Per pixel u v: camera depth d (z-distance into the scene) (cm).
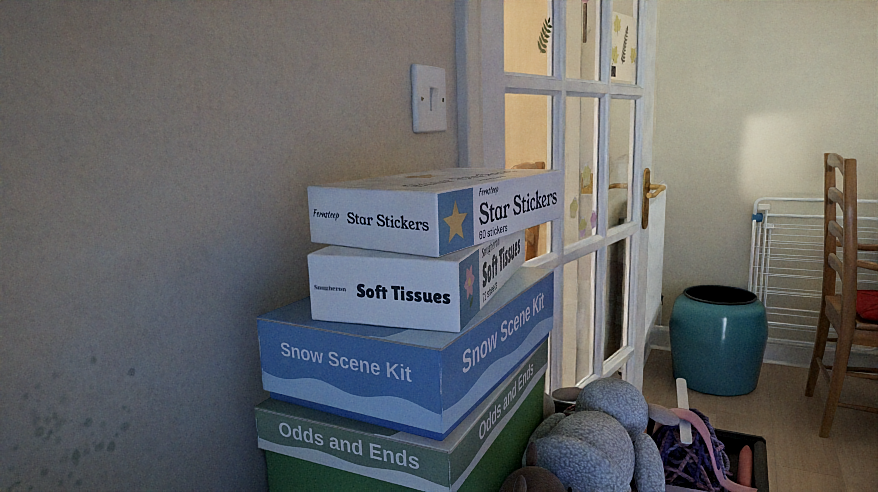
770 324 274.9
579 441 47.8
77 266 38.4
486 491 46.4
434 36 80.0
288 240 56.5
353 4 63.3
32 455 36.5
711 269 288.6
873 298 218.0
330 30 60.1
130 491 42.8
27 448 36.2
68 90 37.1
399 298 41.4
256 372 53.7
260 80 51.9
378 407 41.5
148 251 43.0
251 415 53.5
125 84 40.6
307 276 59.3
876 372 238.1
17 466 35.7
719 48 269.3
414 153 77.2
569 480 47.5
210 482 49.6
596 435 50.2
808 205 265.2
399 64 72.5
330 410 44.2
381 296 41.9
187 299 46.4
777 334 280.8
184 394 46.7
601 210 139.8
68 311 38.0
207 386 48.7
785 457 203.5
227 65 48.5
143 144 42.1
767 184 271.0
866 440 212.0
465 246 43.1
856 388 252.9
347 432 42.2
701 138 279.7
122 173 40.8
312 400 44.4
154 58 42.4
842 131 254.3
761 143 269.0
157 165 43.2
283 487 46.6
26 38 34.7
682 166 285.8
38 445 36.8
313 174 59.2
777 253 274.4
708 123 277.2
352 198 44.1
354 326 42.6
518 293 49.8
